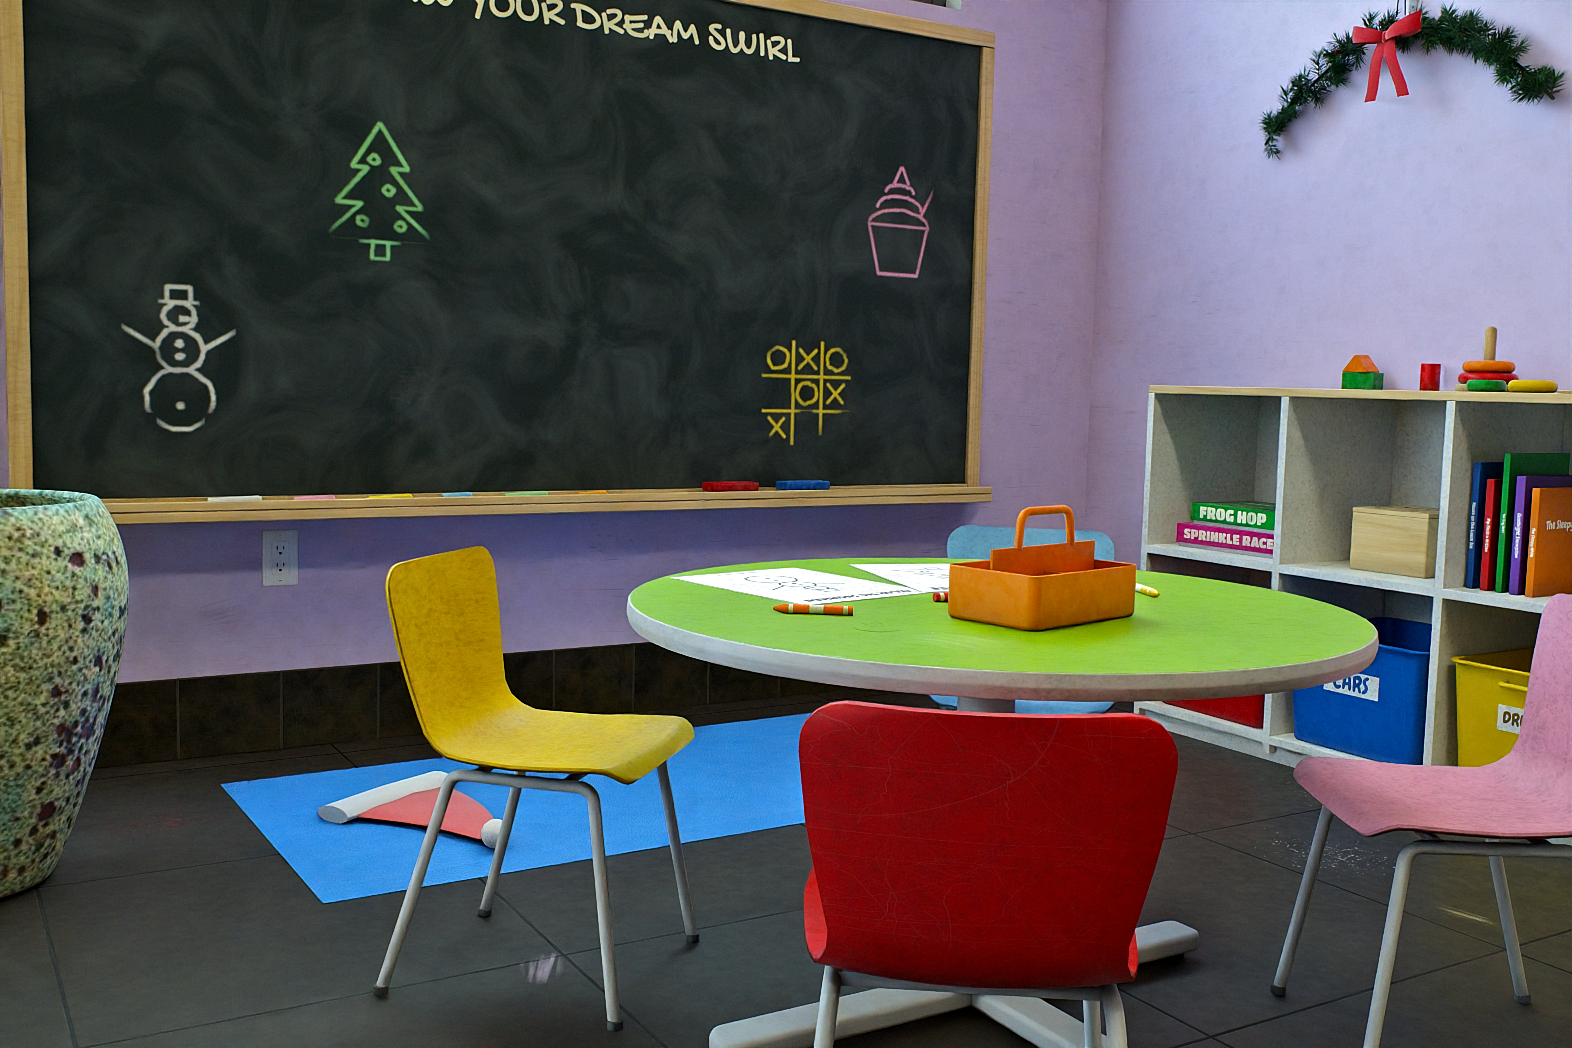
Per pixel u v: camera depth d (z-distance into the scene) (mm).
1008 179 3880
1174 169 3805
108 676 2183
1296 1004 1887
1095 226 4052
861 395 3675
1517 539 2682
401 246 3047
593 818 1774
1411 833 2642
